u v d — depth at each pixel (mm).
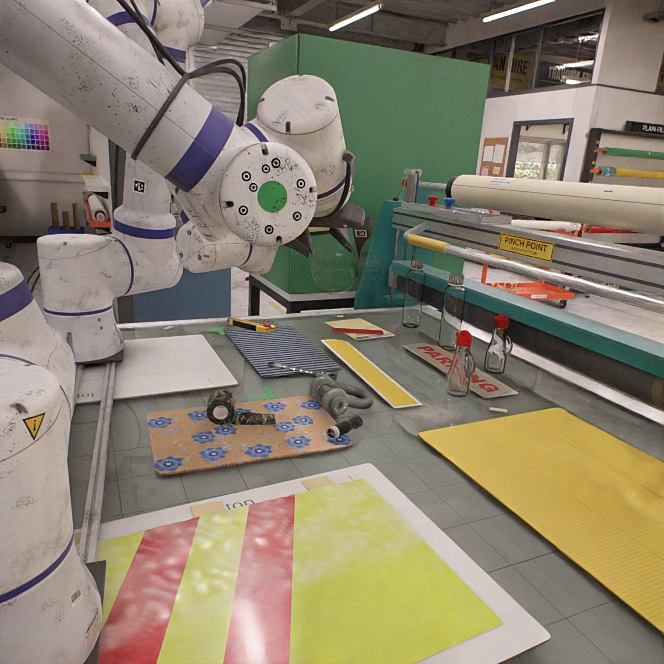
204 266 1067
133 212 1385
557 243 1366
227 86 8700
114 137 503
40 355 634
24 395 479
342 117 2057
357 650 613
